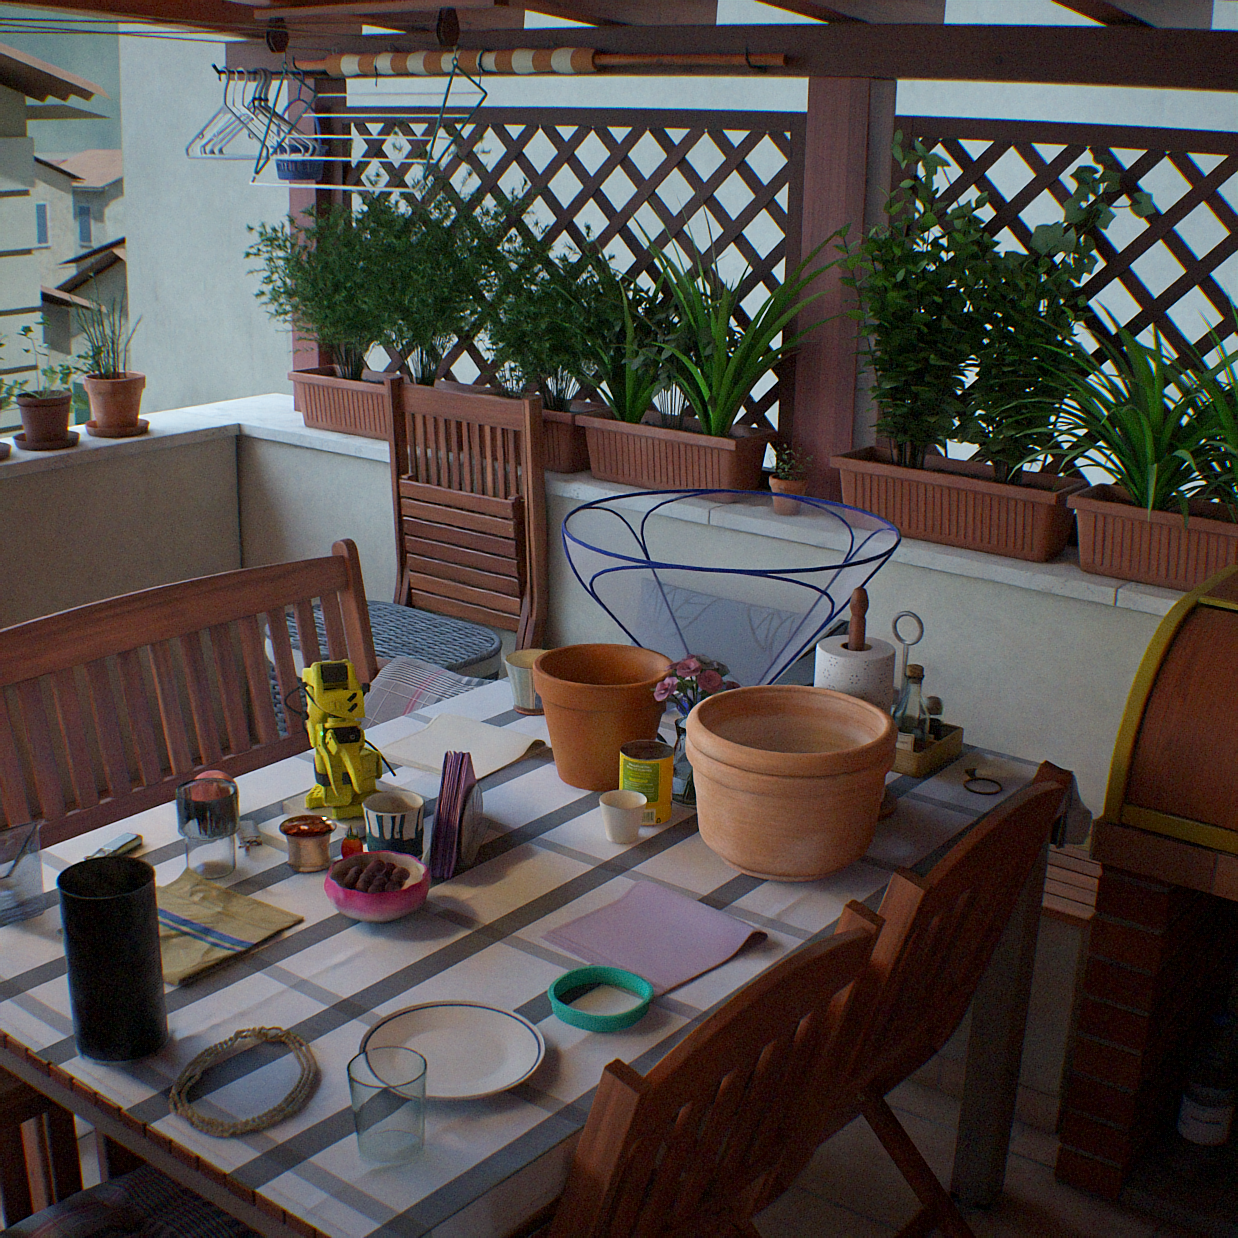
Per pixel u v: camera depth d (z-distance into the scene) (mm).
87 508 4126
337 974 1895
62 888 1684
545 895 2103
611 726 2374
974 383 3373
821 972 1756
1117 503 3014
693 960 1940
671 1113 1601
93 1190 1951
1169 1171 2729
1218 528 2897
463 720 2645
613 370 3729
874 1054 2170
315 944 1962
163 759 4488
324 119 4334
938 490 3249
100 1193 1946
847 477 3373
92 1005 1669
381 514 4204
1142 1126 2725
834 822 2098
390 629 3756
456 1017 1791
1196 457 2950
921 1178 2528
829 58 3347
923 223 3183
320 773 2233
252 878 2128
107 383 4165
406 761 2519
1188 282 3044
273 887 2105
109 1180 1979
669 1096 1572
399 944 1969
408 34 4040
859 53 3303
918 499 3285
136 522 4258
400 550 4110
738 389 3521
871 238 3269
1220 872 2442
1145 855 2515
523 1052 1725
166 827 2269
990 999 2599
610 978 1886
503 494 3880
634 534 2848
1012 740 3233
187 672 3059
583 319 3704
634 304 3636
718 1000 1856
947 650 3280
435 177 4034
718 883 2145
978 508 3206
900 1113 2979
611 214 3857
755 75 3477
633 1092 1509
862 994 2009
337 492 4289
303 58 4284
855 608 2299
